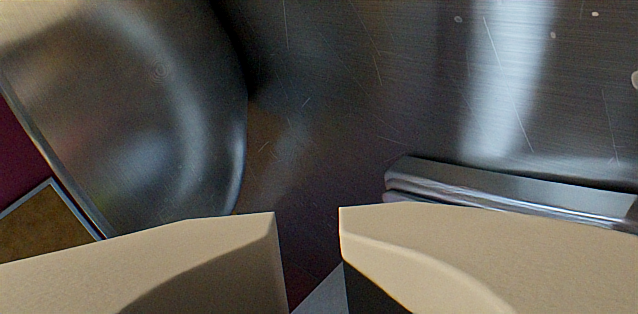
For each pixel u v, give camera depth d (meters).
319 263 0.440
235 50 0.267
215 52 0.236
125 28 0.179
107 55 0.169
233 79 0.252
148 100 0.182
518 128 0.167
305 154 0.294
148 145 0.181
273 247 0.053
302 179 0.325
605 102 0.141
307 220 0.377
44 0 0.154
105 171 0.163
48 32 0.152
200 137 0.209
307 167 0.305
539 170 0.173
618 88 0.136
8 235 1.380
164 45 0.196
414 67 0.181
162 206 0.189
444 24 0.160
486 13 0.147
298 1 0.203
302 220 0.386
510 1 0.140
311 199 0.338
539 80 0.150
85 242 1.641
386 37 0.181
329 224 0.347
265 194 0.413
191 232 0.052
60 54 0.154
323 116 0.248
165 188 0.189
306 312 0.276
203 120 0.211
